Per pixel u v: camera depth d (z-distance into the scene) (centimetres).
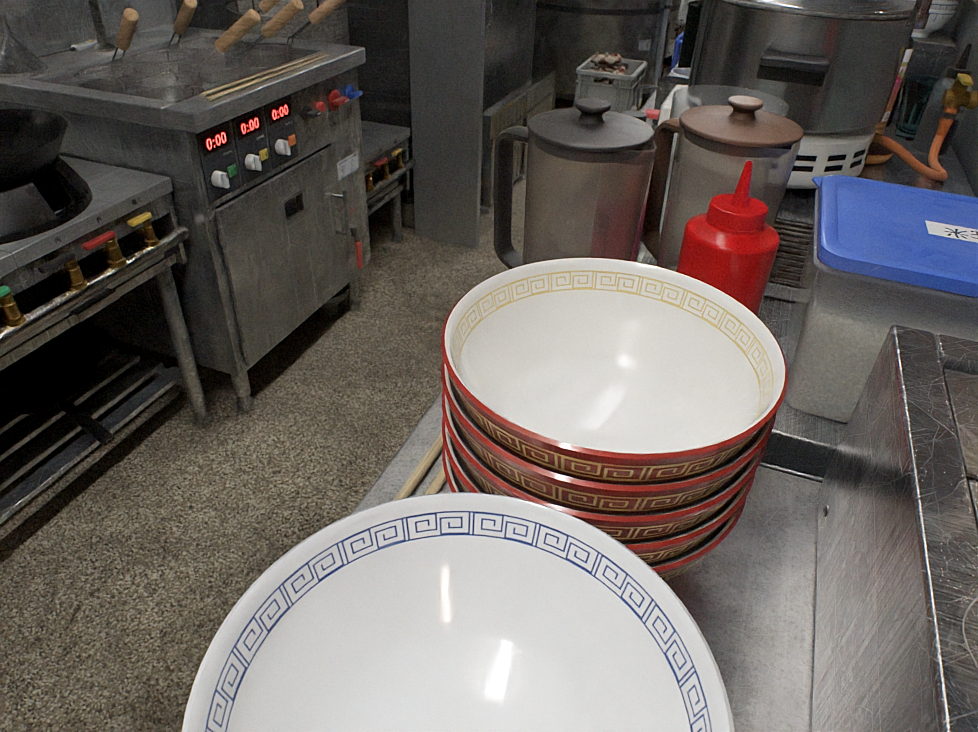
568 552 33.8
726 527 42.2
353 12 238.9
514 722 32.6
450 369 39.2
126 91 153.7
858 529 42.5
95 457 169.6
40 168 121.8
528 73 342.9
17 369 166.8
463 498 34.4
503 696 33.6
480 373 45.6
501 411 45.5
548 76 324.3
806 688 43.3
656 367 49.3
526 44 330.0
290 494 162.0
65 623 133.0
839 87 95.4
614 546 32.3
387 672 33.6
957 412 40.8
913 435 38.0
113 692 122.4
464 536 35.0
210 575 143.2
